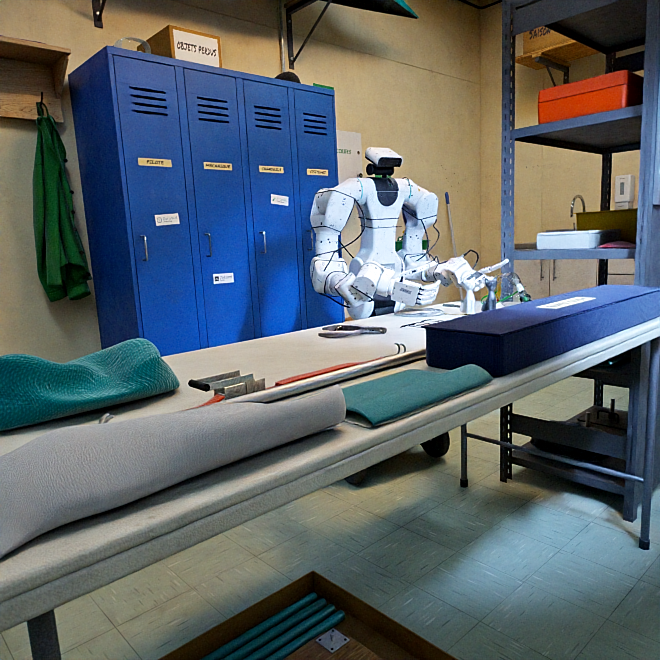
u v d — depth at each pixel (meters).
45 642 0.537
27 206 2.477
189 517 0.549
